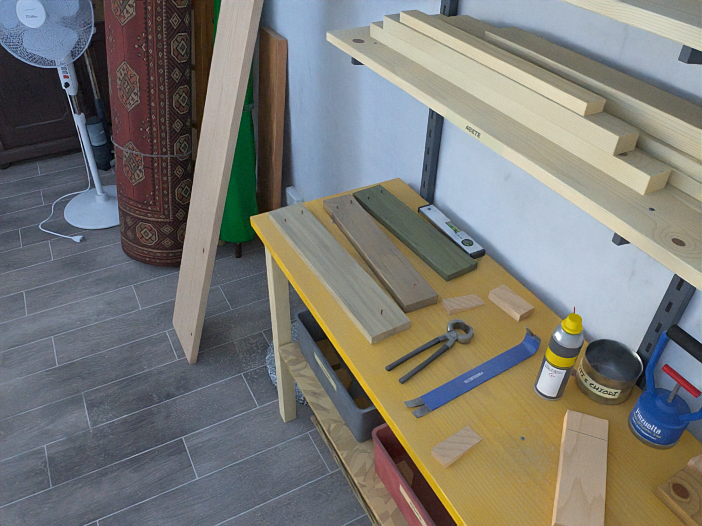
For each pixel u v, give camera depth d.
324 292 1.255
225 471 1.828
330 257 1.316
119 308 2.404
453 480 0.909
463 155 1.394
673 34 0.583
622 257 1.050
